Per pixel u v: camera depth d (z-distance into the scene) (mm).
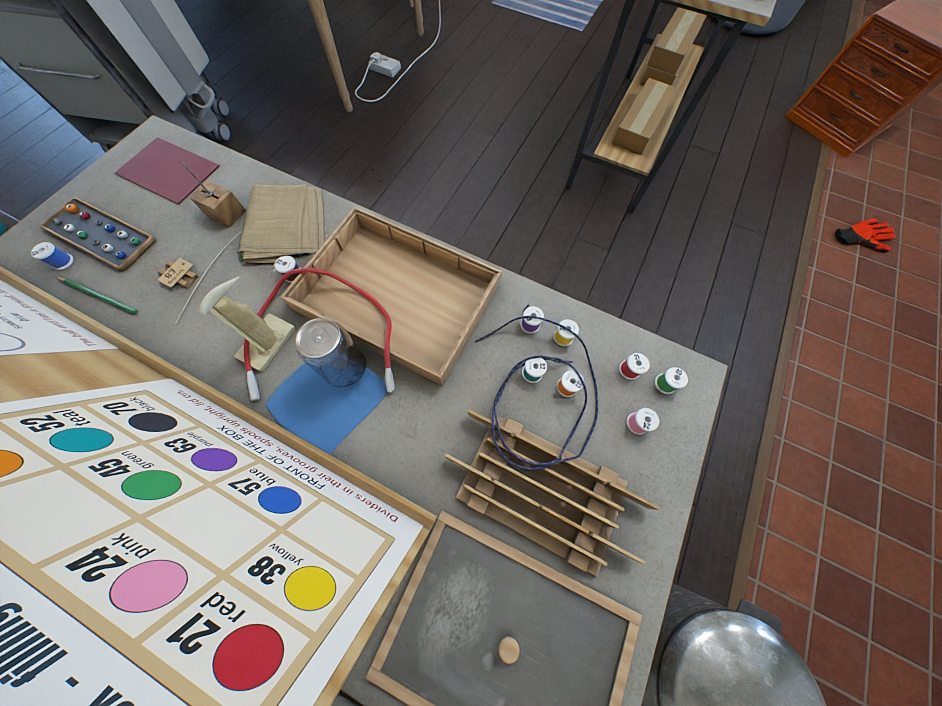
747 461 1246
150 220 656
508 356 567
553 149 1805
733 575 1117
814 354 1398
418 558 462
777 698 573
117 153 716
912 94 1526
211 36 2089
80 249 631
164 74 1397
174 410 461
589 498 476
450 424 526
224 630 261
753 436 1278
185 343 568
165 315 586
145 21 1288
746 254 1569
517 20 2189
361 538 394
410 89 1943
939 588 1114
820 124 1807
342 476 476
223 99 1892
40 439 342
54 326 523
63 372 442
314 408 532
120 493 325
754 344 1410
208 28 2116
